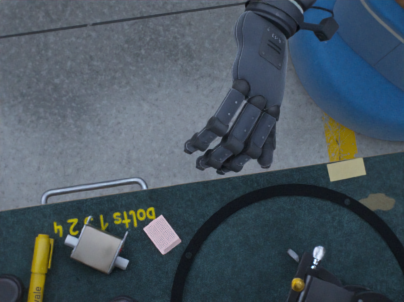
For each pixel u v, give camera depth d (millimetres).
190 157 1795
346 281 881
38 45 1816
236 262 881
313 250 805
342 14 1558
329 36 831
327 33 829
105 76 1811
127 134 1798
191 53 1821
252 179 891
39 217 882
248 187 890
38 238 862
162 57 1819
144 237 882
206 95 1811
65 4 1827
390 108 1633
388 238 884
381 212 890
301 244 885
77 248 850
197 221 885
